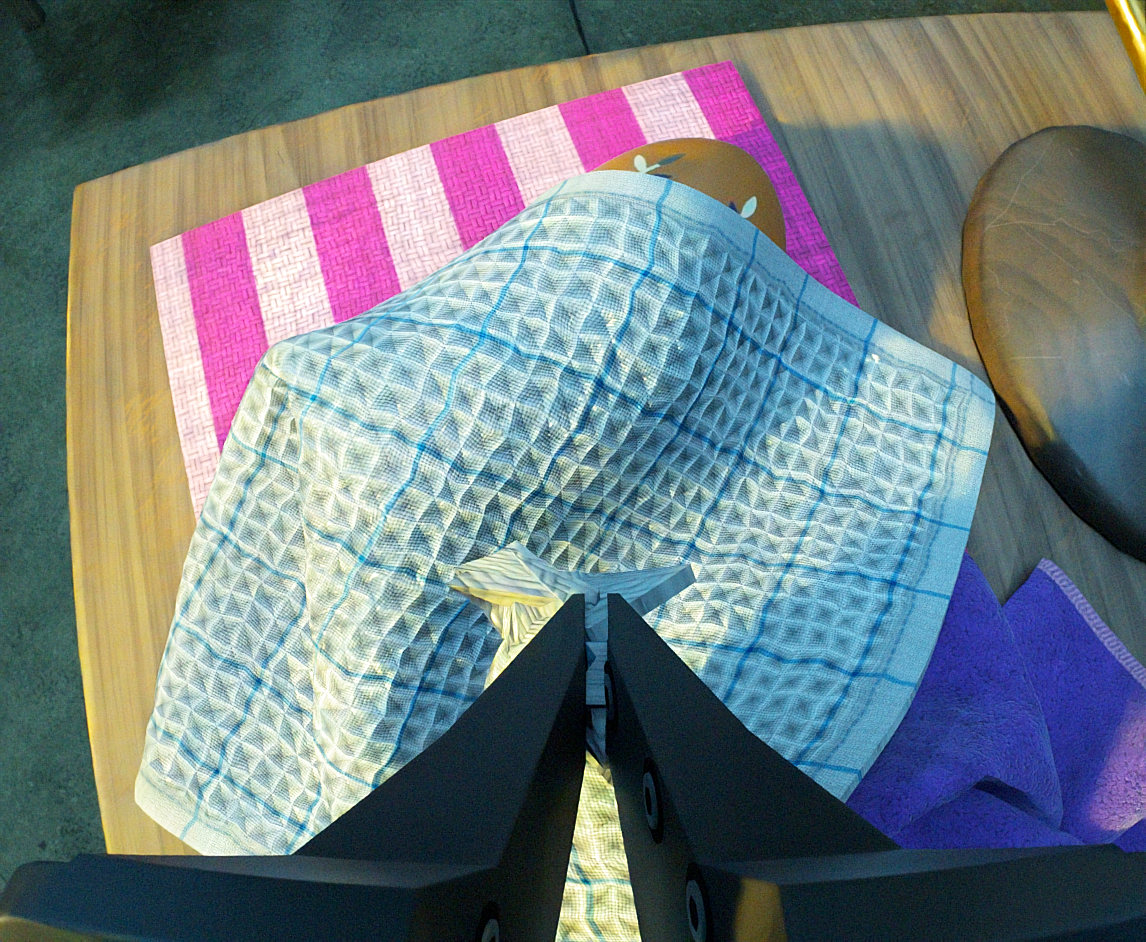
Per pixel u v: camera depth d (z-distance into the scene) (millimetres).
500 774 82
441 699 215
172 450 257
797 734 188
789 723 191
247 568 234
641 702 95
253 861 60
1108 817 191
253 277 268
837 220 269
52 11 1463
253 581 233
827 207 270
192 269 270
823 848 70
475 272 213
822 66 286
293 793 222
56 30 1446
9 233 1318
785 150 276
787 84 284
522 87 287
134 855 53
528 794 80
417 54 1366
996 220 251
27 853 1049
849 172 274
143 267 275
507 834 73
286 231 272
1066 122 278
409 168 276
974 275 253
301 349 202
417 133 283
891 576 213
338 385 195
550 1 1386
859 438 244
